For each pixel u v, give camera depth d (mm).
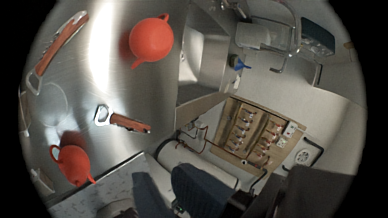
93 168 145
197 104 444
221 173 1387
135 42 100
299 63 607
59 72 55
